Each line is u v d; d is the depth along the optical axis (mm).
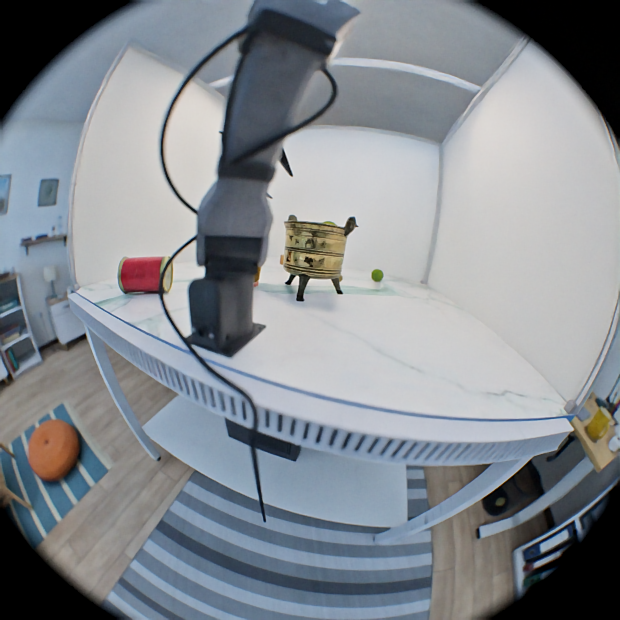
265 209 179
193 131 561
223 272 212
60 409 584
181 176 631
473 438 120
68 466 311
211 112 581
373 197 994
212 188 157
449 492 608
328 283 656
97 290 355
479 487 204
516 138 190
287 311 370
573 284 136
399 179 911
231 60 590
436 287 897
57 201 771
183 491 572
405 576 235
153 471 608
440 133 1217
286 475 611
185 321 278
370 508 477
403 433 138
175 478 623
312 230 394
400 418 155
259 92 79
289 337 277
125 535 233
